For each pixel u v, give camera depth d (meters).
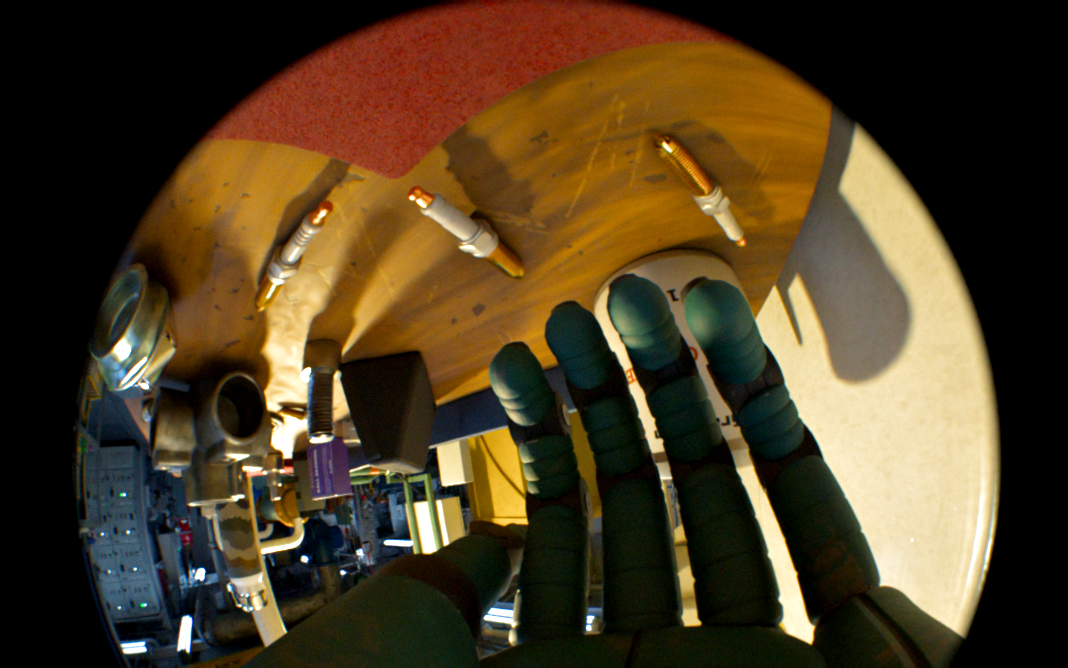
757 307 0.174
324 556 2.483
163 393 0.067
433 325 0.172
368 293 0.120
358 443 0.354
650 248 0.119
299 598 2.086
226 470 0.130
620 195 0.083
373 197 0.063
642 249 0.120
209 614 1.186
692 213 0.088
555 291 0.158
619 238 0.112
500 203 0.084
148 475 1.138
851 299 0.085
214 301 0.062
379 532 7.959
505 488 1.535
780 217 0.072
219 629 1.111
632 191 0.080
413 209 0.077
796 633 0.215
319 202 0.053
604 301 0.155
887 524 0.083
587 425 0.075
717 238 0.103
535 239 0.110
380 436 0.190
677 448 0.061
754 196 0.065
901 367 0.057
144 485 0.976
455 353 0.223
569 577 0.059
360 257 0.092
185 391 0.093
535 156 0.062
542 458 0.075
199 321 0.064
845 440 0.139
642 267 0.127
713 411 0.058
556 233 0.107
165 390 0.069
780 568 0.306
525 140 0.054
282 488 0.978
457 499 1.602
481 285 0.141
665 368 0.058
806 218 0.087
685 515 0.056
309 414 0.146
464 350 0.221
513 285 0.146
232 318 0.081
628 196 0.083
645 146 0.055
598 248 0.120
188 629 0.920
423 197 0.064
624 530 0.061
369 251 0.091
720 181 0.064
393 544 6.103
